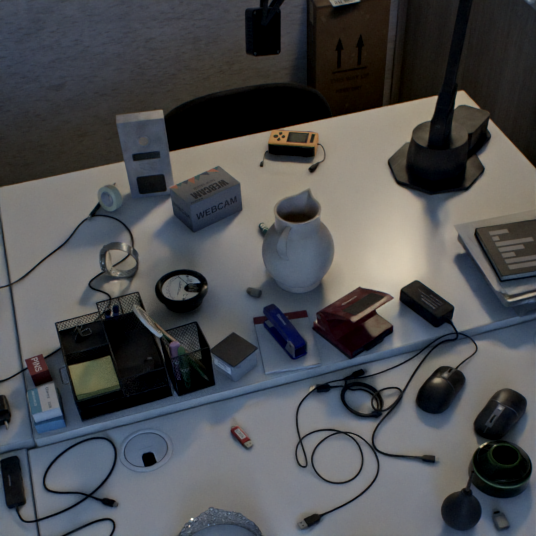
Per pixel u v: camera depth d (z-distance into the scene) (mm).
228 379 1416
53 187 1814
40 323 1532
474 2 2384
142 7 2654
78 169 3053
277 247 1423
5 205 1779
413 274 1566
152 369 1371
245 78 2942
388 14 2734
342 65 2842
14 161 2960
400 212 1691
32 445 1377
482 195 1714
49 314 1547
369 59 2848
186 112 1887
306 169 1808
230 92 1908
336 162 1819
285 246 1416
